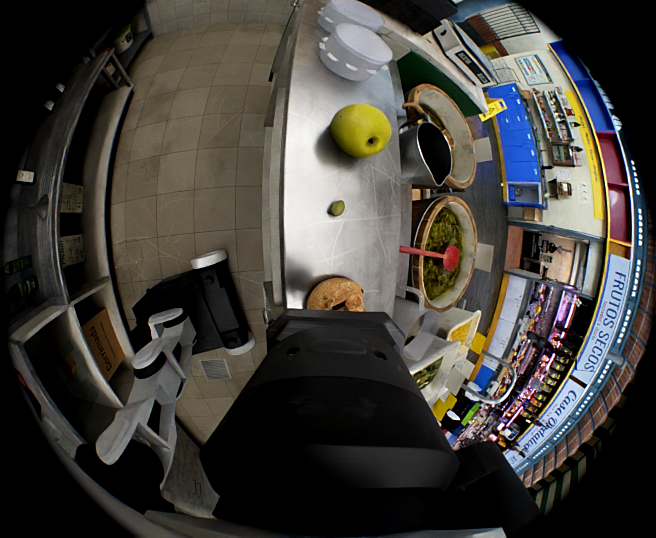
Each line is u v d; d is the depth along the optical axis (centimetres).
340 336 7.8
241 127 84.3
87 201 41.9
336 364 5.6
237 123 82.5
